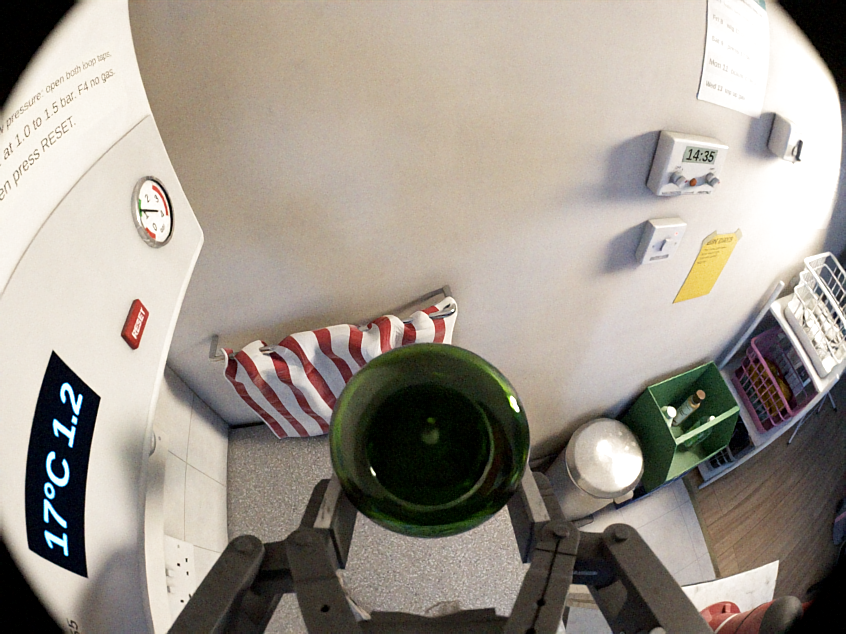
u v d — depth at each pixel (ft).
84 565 0.214
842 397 4.396
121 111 0.447
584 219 1.679
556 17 0.912
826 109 0.983
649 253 1.847
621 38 0.971
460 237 1.627
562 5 0.872
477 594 1.679
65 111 0.271
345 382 1.936
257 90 0.950
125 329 0.466
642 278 2.149
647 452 3.596
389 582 1.753
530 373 2.753
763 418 3.282
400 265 1.681
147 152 0.558
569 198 1.564
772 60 0.872
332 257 1.560
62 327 0.318
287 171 1.210
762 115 1.213
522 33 0.961
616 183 1.534
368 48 0.937
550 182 1.480
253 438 2.372
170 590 1.019
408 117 1.158
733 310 2.926
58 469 0.247
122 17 0.321
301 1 0.756
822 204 1.902
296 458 2.275
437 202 1.462
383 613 0.235
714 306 2.729
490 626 0.215
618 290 2.189
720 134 1.340
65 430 0.285
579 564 0.286
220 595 0.223
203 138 1.012
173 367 1.851
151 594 0.826
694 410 3.722
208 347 1.799
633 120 1.274
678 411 3.955
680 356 3.367
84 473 0.298
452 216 1.531
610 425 3.663
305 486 2.149
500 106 1.179
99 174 0.403
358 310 1.845
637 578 0.229
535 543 0.322
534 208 1.577
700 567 3.493
